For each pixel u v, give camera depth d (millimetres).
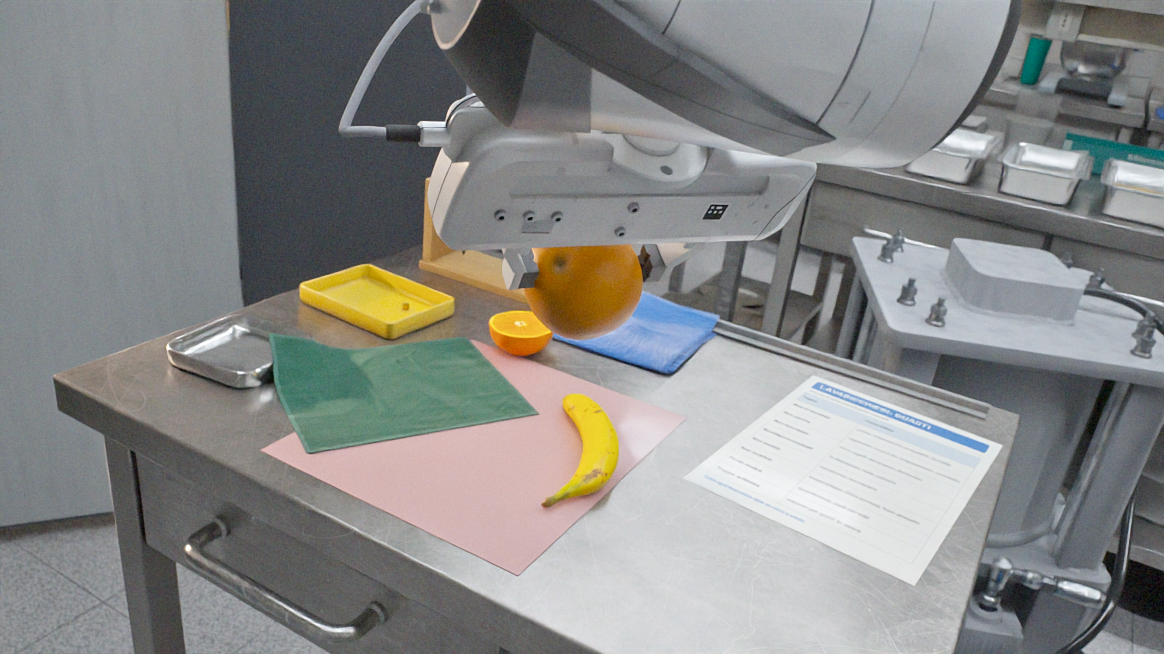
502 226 444
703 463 831
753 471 828
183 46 1610
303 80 1625
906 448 900
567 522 725
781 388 992
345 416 831
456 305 1098
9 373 1727
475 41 244
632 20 219
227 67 1655
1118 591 1287
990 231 1855
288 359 886
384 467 766
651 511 754
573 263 503
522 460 801
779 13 241
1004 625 1384
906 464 871
